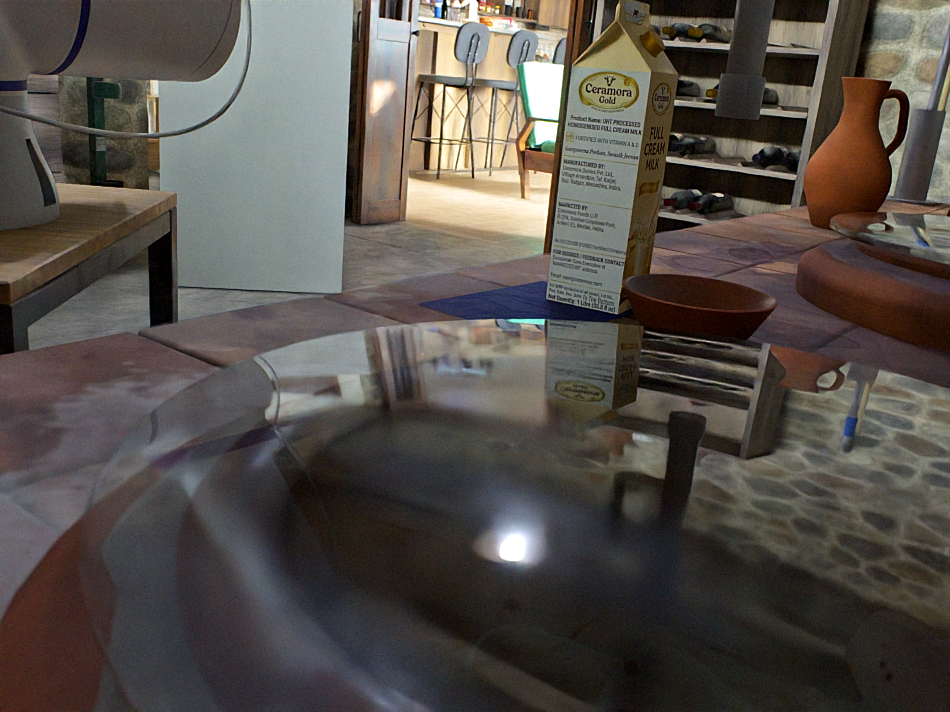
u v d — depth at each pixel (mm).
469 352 661
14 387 522
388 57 4475
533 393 418
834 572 403
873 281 843
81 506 397
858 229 1453
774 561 423
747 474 421
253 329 671
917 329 797
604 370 428
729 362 695
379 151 4591
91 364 569
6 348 609
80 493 408
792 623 426
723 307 742
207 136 3031
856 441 387
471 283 878
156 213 938
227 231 3136
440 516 414
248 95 3010
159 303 1026
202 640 217
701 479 430
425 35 7079
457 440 407
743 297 734
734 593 441
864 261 898
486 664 545
